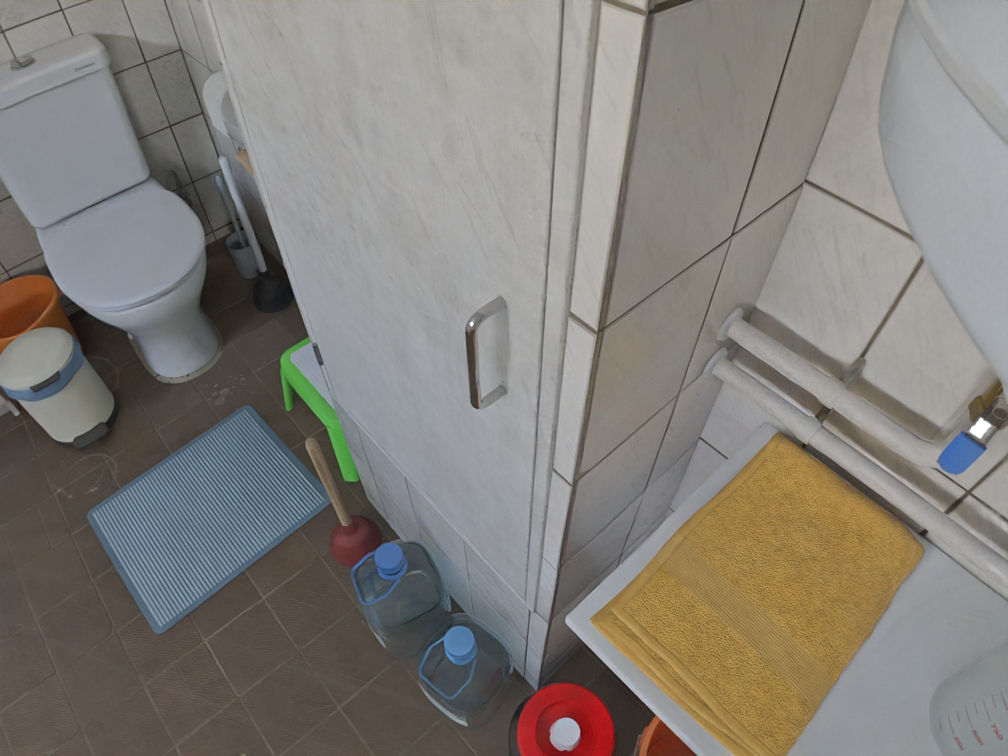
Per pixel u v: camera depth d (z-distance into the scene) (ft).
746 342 1.979
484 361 1.860
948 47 0.417
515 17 1.024
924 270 1.633
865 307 1.838
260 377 5.824
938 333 1.694
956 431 1.574
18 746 3.745
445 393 2.258
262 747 3.849
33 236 5.622
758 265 1.910
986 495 1.824
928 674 1.796
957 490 1.900
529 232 1.337
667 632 1.834
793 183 1.705
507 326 1.636
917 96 0.472
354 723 3.963
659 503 3.055
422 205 1.634
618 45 0.923
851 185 1.671
